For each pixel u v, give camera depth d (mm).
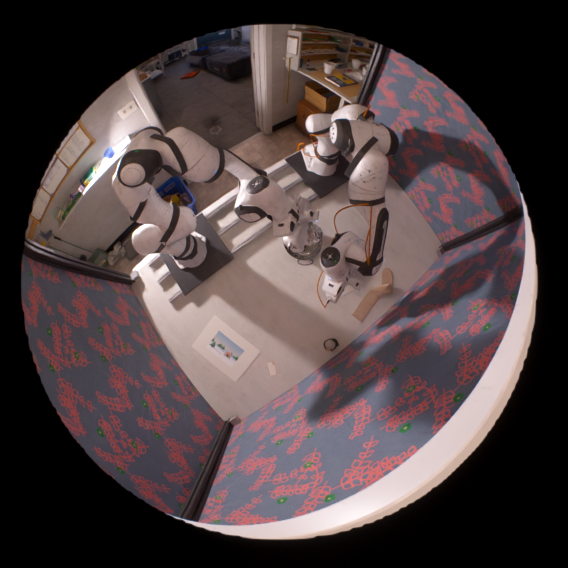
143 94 767
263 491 378
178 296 1079
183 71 2295
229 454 692
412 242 1139
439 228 1089
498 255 512
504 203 506
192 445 656
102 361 549
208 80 2218
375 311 1094
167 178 1719
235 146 2045
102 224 1515
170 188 1802
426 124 679
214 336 1066
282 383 1048
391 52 330
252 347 1064
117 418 436
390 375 572
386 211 628
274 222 756
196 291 1091
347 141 548
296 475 398
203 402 992
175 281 1094
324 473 356
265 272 1107
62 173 698
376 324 1040
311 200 1153
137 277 1075
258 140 2061
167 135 443
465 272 693
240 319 1080
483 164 513
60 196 846
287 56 1069
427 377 432
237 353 1059
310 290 1100
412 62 292
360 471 300
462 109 351
